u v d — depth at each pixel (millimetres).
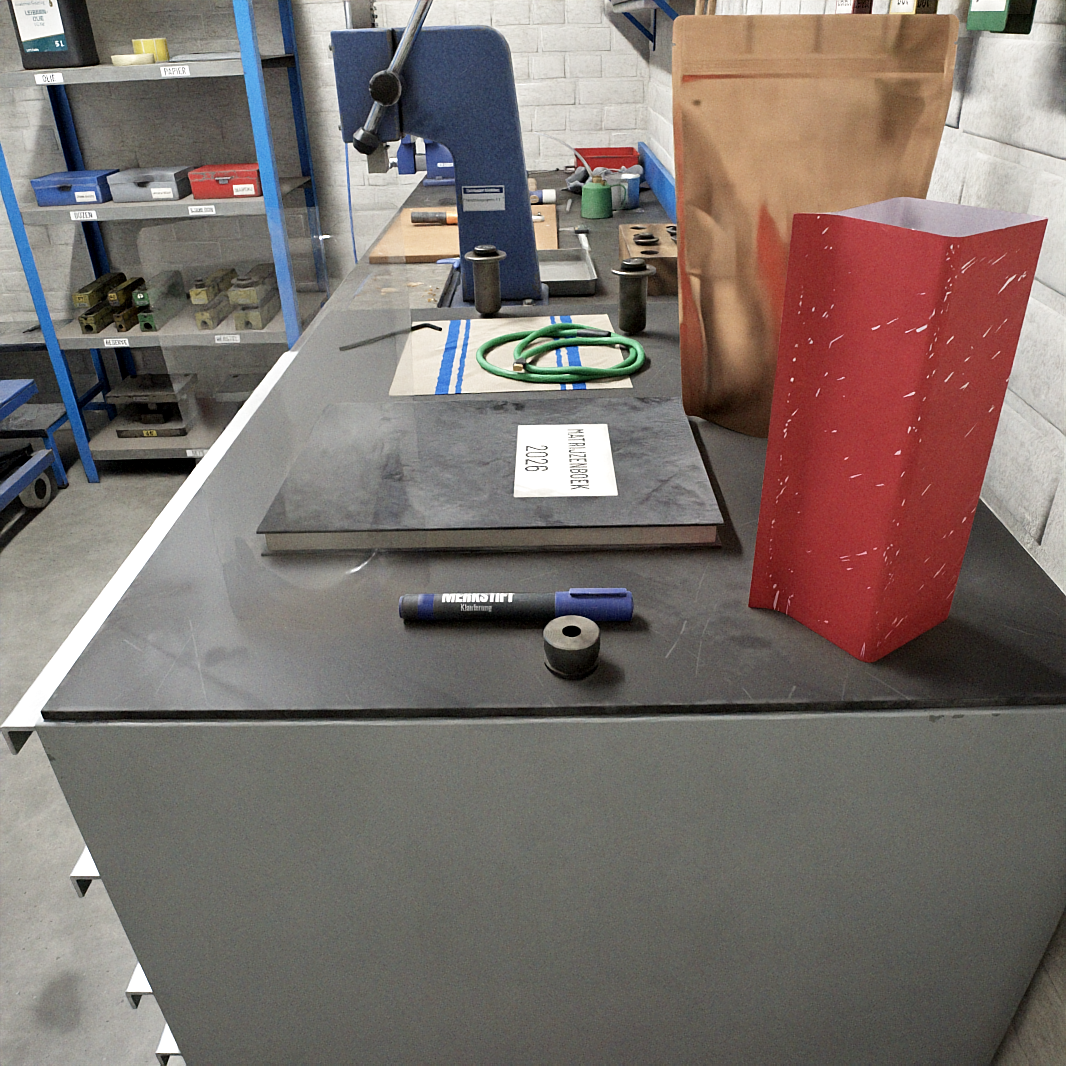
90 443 2903
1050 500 558
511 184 1234
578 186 2366
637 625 498
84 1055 1269
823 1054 601
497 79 1165
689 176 636
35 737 1863
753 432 713
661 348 907
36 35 2388
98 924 1464
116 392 2882
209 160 2823
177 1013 579
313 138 2793
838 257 400
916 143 623
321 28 2628
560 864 496
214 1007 574
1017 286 391
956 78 664
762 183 621
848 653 472
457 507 583
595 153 2733
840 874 501
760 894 510
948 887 507
